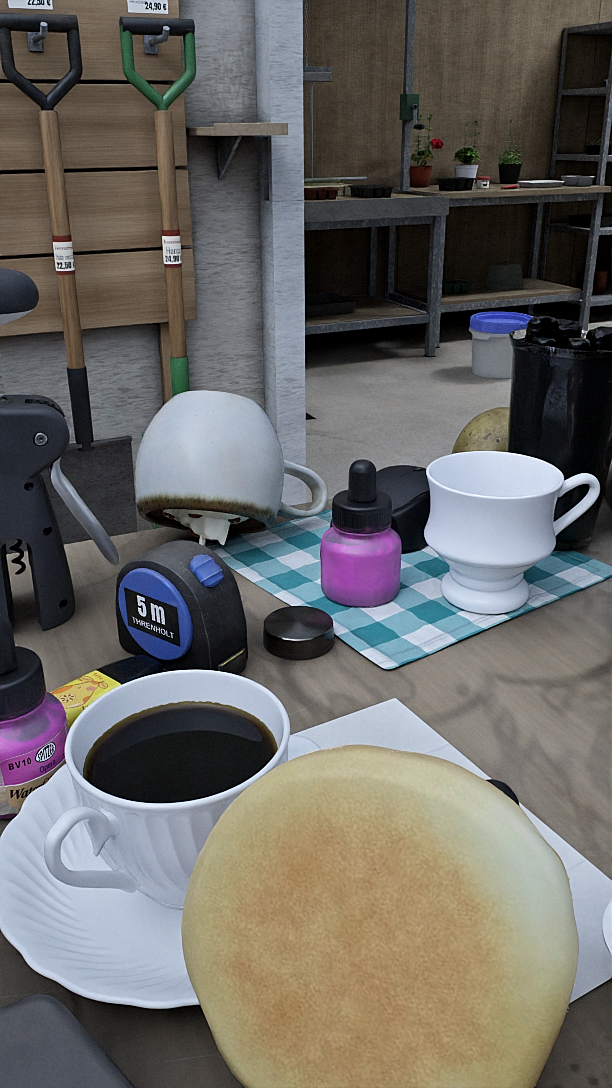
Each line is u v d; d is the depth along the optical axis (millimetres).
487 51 5137
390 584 561
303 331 2004
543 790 409
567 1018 305
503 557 520
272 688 485
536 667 502
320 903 256
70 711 439
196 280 1942
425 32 4955
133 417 2000
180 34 1652
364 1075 252
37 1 1597
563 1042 297
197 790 323
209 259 1936
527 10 5141
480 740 443
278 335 1984
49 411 502
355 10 4763
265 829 262
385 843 249
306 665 505
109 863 323
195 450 582
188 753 342
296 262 1937
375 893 250
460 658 511
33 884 345
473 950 240
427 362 4722
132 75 1643
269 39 1747
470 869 240
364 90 4941
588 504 555
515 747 438
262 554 635
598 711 464
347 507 544
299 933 259
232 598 483
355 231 5226
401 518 624
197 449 582
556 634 534
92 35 1651
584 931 336
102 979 303
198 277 1941
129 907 343
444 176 5319
